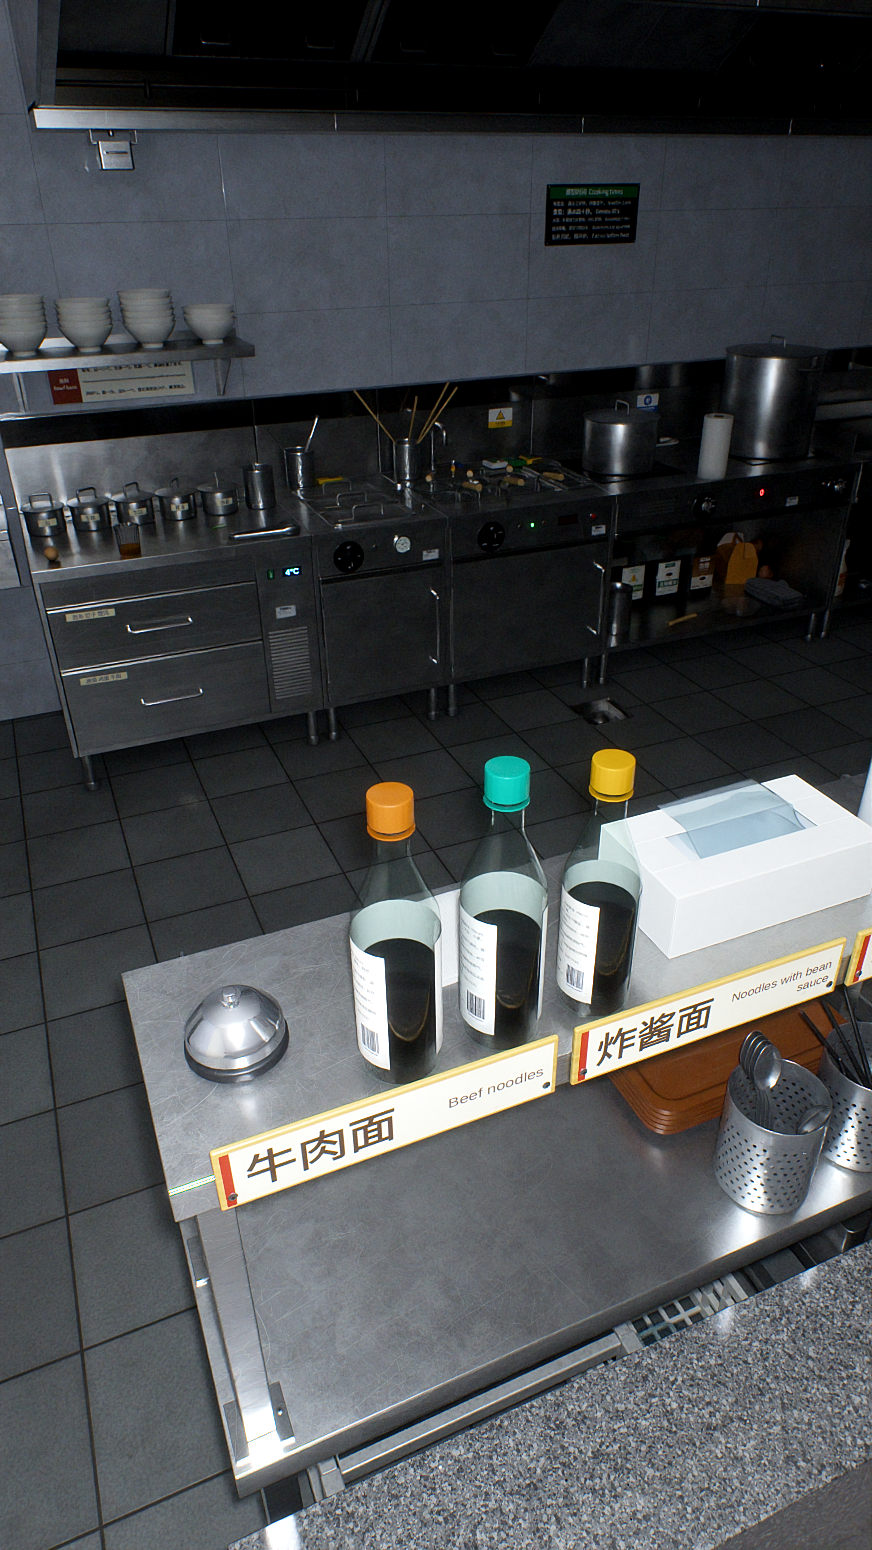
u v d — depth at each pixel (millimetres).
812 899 945
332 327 3728
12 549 3349
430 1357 986
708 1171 1169
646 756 3632
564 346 4131
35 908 2896
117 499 3380
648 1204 1132
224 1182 705
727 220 4152
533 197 3794
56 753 3701
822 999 1165
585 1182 1158
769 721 3859
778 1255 1929
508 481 3568
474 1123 1233
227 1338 829
